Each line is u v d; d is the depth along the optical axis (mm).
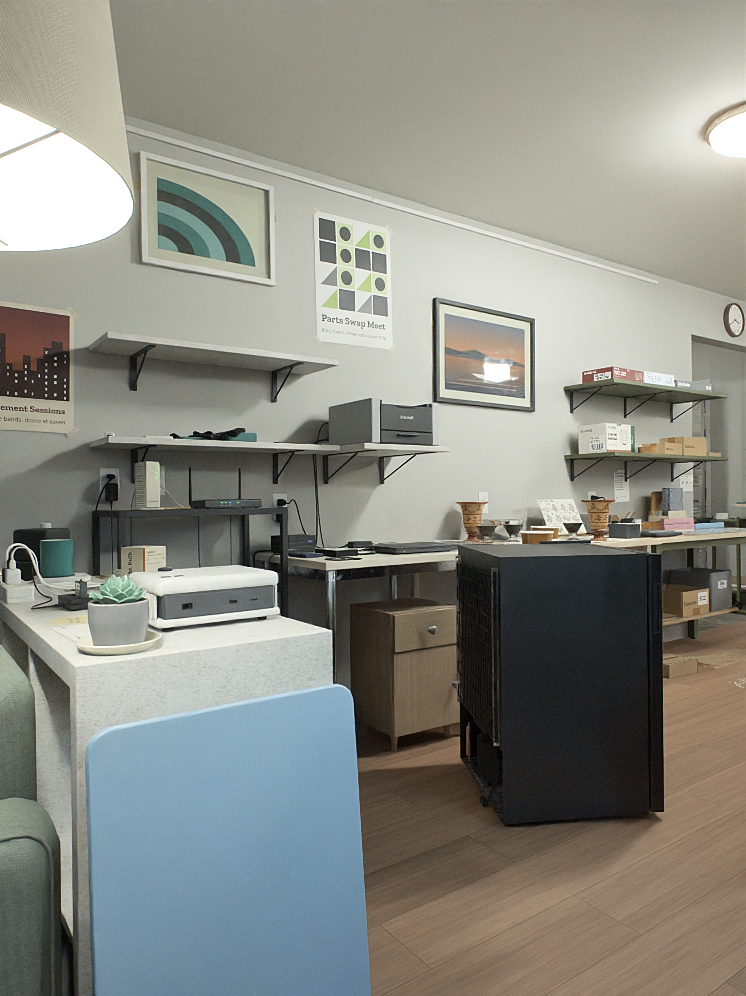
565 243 4016
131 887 865
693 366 6702
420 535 3435
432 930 1579
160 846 890
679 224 3752
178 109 2593
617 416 4358
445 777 2439
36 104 520
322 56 2291
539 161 3027
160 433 2692
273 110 2606
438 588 3500
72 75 555
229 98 2525
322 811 1027
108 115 600
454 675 2802
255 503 2602
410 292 3409
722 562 6385
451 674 2794
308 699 1032
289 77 2403
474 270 3658
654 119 2699
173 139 2715
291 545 2810
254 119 2667
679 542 3748
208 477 2803
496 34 2191
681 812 2150
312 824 1016
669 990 1379
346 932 1030
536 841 1980
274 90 2479
